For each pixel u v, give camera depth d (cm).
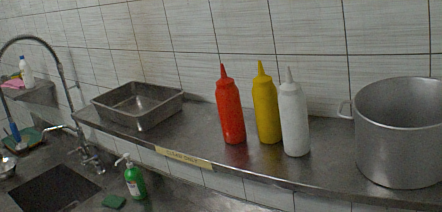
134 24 120.4
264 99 71.2
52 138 206.1
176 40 108.4
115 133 94.6
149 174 139.0
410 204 43.4
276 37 84.9
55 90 186.2
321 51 77.9
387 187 48.7
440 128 42.8
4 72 256.6
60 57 169.0
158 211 122.4
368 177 52.4
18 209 126.9
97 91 151.5
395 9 64.9
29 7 181.8
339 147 65.4
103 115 104.7
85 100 162.6
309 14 77.8
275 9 83.2
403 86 63.2
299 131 64.5
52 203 161.6
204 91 106.0
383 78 69.5
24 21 192.6
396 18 65.1
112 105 113.8
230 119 75.1
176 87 114.2
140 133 90.6
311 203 89.7
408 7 63.0
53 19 163.5
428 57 62.1
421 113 61.4
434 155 43.6
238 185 107.3
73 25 150.6
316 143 69.3
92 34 141.2
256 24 87.8
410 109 63.1
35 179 156.9
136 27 120.0
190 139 82.7
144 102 113.8
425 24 61.4
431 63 61.9
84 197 164.1
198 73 105.7
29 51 199.3
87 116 108.9
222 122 76.5
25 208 147.9
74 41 153.8
